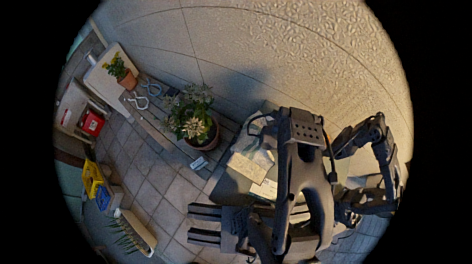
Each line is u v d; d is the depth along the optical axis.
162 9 0.277
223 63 0.421
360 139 0.125
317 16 0.137
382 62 0.092
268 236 0.106
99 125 1.236
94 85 0.631
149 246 0.662
